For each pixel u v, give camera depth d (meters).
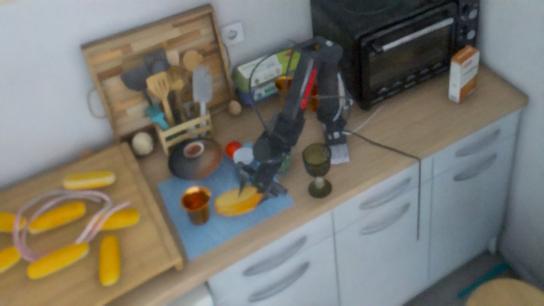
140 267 1.630
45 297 1.586
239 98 2.220
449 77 2.265
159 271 1.627
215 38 2.064
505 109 2.118
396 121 2.087
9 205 1.823
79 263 1.653
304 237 1.859
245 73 2.115
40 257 1.677
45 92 1.865
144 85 1.926
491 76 2.261
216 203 1.790
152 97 2.034
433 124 2.069
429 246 2.329
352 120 2.100
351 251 2.047
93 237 1.714
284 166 1.885
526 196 2.394
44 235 1.731
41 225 1.726
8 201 1.835
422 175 2.063
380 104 2.160
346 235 1.986
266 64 2.151
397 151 1.968
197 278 1.662
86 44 1.845
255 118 2.130
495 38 2.206
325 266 2.004
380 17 2.022
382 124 2.078
